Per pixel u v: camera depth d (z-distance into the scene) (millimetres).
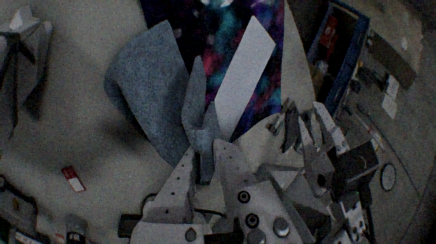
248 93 247
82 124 128
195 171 100
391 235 542
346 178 78
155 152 213
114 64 109
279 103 304
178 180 77
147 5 110
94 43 101
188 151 100
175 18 134
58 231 159
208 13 148
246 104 259
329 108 1245
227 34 174
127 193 223
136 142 186
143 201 247
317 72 1521
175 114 132
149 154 208
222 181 95
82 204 176
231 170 80
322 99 1842
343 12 1264
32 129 77
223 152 96
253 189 55
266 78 254
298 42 252
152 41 119
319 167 149
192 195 87
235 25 171
